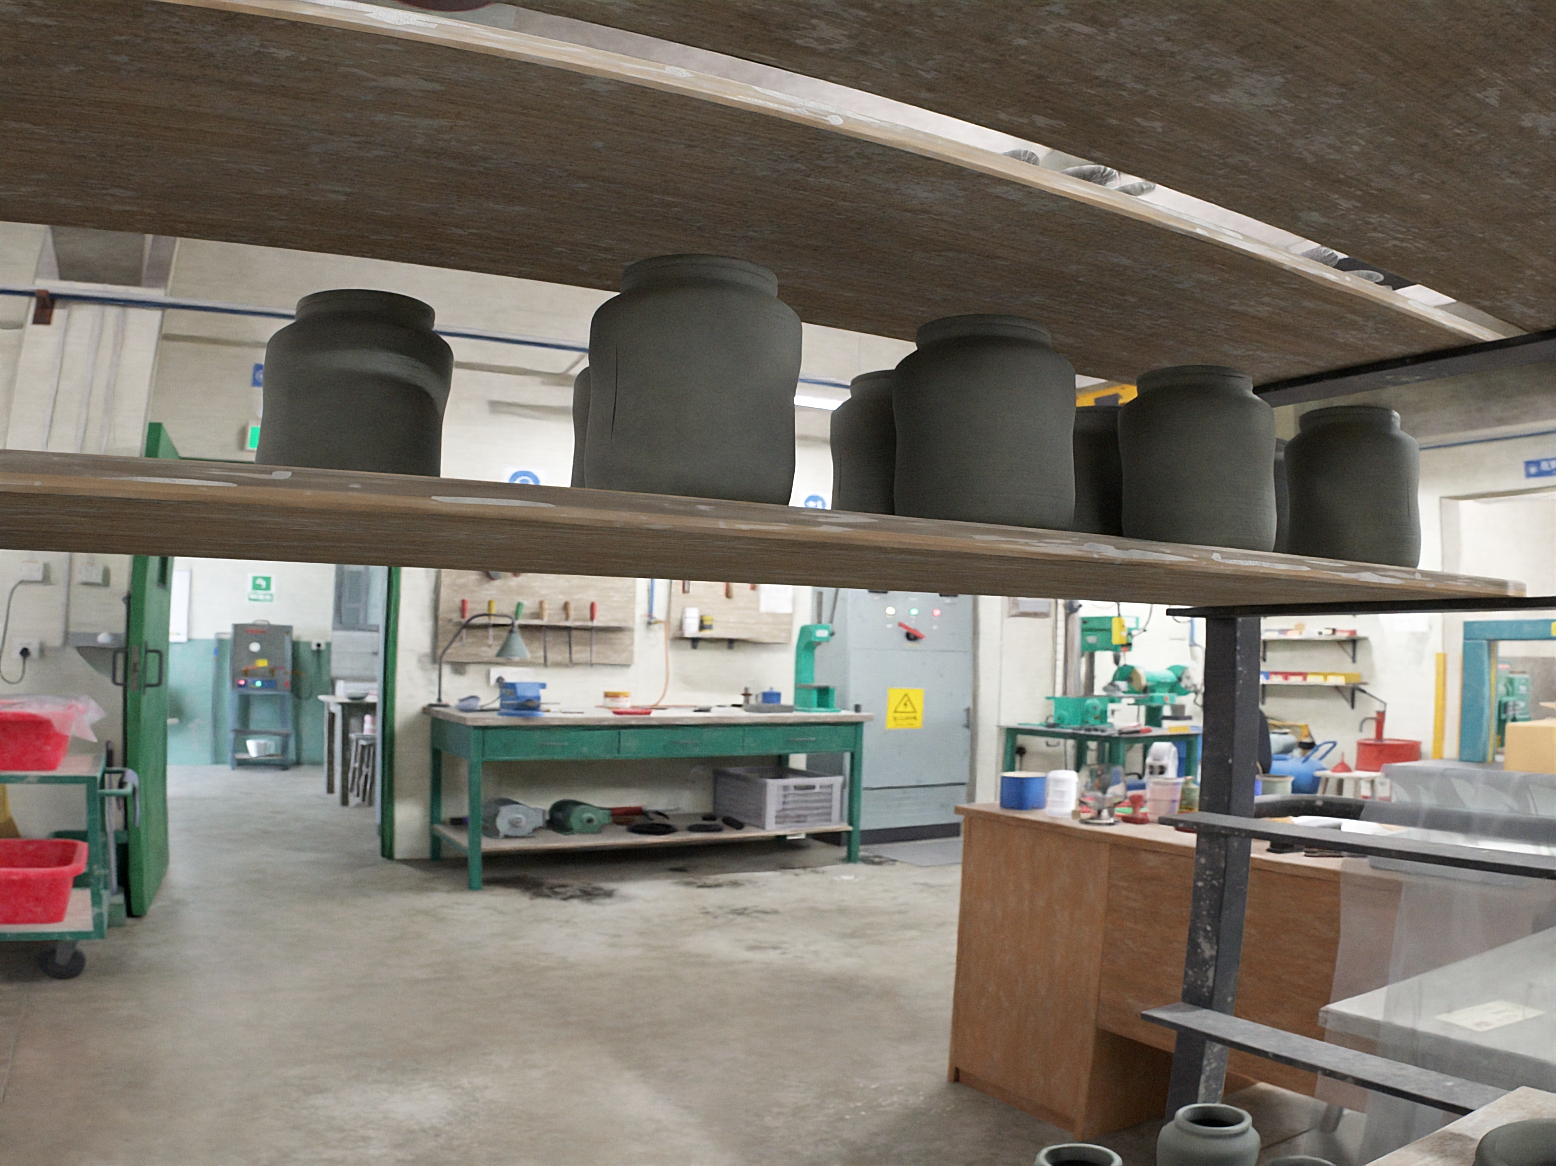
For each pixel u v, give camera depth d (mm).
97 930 2577
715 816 4973
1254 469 525
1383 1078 618
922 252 512
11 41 283
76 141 363
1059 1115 1969
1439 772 2945
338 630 8239
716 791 5120
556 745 4247
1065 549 421
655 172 422
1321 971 1532
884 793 5356
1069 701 5254
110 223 451
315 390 424
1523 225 417
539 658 4892
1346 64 304
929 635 5510
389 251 510
